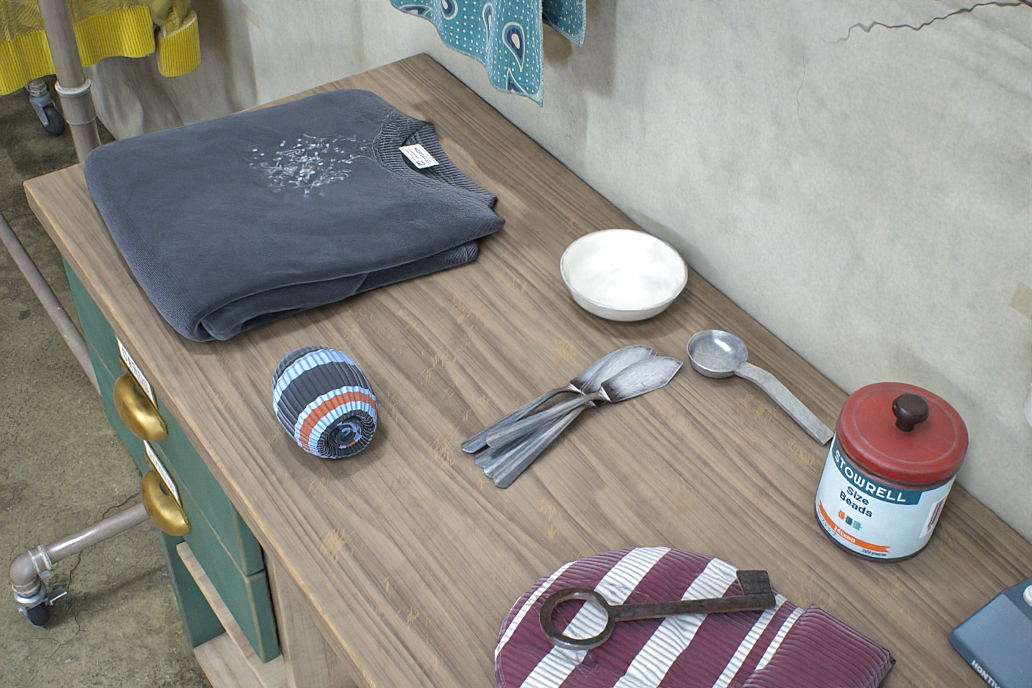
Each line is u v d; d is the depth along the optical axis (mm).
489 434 880
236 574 1038
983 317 808
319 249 993
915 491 779
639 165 1064
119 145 1086
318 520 845
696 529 847
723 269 1022
